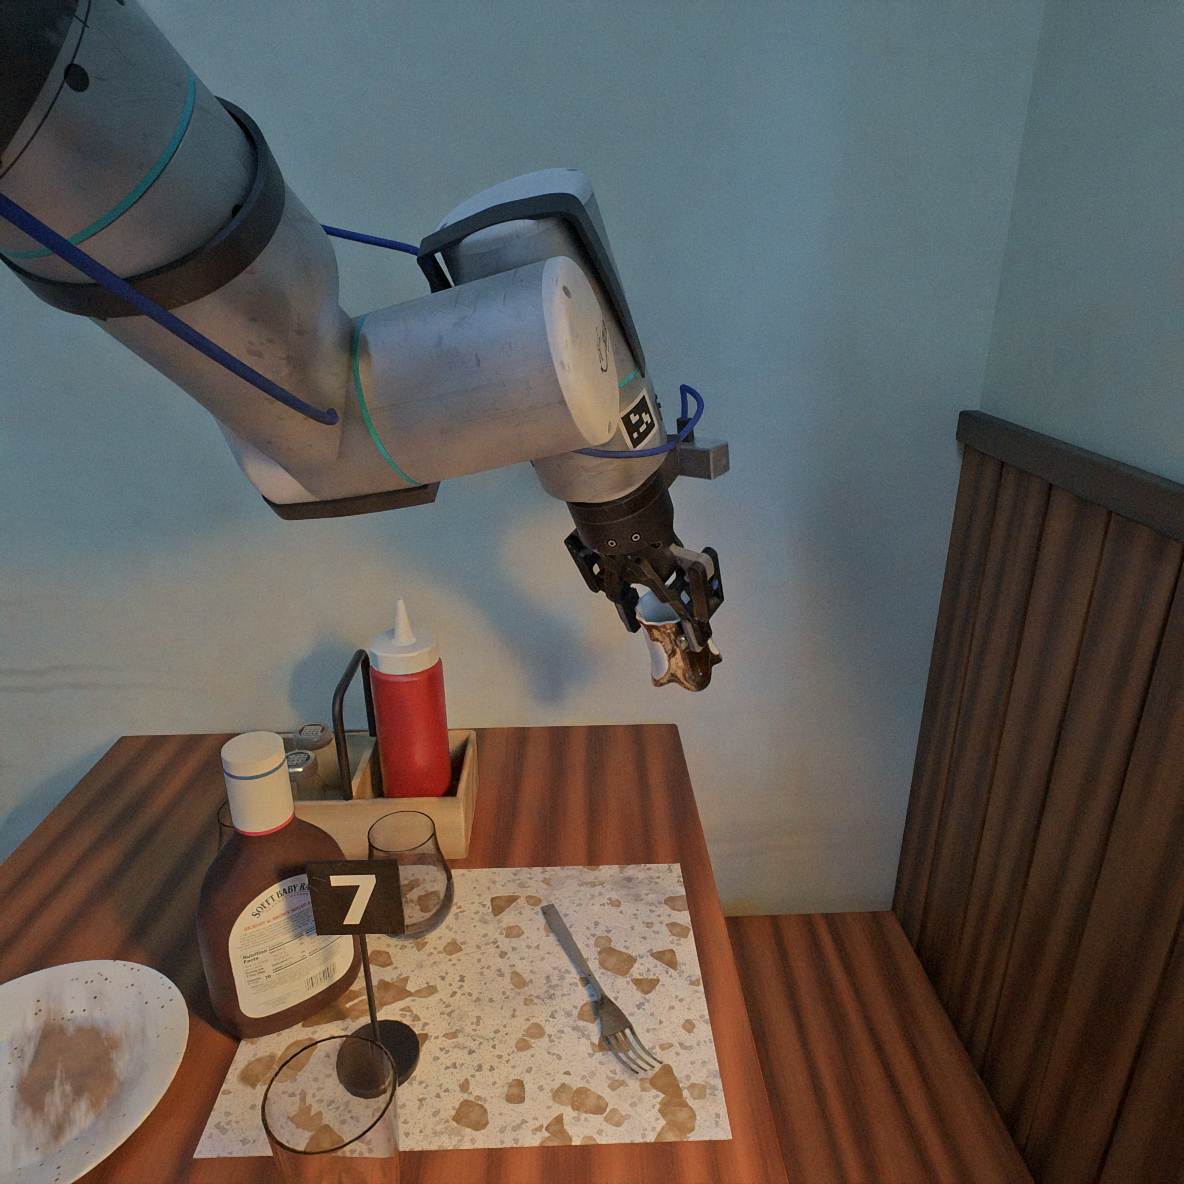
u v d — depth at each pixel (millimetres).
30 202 289
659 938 728
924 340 935
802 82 839
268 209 343
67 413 936
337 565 1011
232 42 811
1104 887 734
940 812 1062
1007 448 859
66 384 924
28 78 261
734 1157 551
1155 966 671
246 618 1033
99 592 1015
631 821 882
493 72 828
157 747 1024
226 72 820
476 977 689
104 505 975
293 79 824
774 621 1057
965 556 980
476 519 996
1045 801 831
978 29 827
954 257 904
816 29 823
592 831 867
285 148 846
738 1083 601
